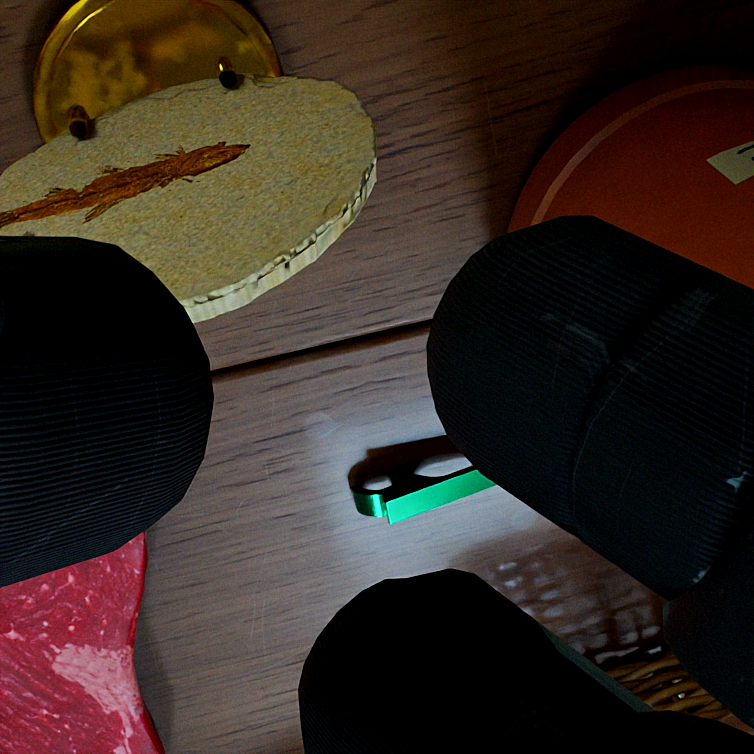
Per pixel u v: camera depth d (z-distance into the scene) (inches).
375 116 15.11
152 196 11.10
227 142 11.54
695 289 3.05
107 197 11.28
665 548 2.90
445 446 17.99
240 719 19.96
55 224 11.13
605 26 15.17
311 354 16.73
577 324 3.08
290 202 10.48
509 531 19.13
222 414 16.86
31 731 18.09
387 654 3.55
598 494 3.01
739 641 2.72
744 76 15.14
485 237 16.33
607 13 15.08
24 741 18.17
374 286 16.35
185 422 3.34
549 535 19.36
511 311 3.19
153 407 3.21
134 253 10.42
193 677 19.26
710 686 2.77
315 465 17.65
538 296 3.17
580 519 3.11
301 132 11.37
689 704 19.65
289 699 19.97
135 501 3.27
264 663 19.43
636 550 2.99
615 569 20.07
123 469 3.15
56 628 17.25
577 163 15.01
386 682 3.51
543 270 3.20
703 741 3.34
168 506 3.49
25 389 2.83
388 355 16.96
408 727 3.41
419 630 3.58
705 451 2.79
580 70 15.39
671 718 3.41
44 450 2.87
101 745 18.61
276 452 17.39
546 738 3.26
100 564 16.84
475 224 16.20
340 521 18.29
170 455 3.31
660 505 2.87
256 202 10.60
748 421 2.76
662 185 13.57
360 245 15.99
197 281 9.91
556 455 3.09
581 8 14.98
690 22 15.39
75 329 3.04
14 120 14.17
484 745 3.29
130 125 12.27
